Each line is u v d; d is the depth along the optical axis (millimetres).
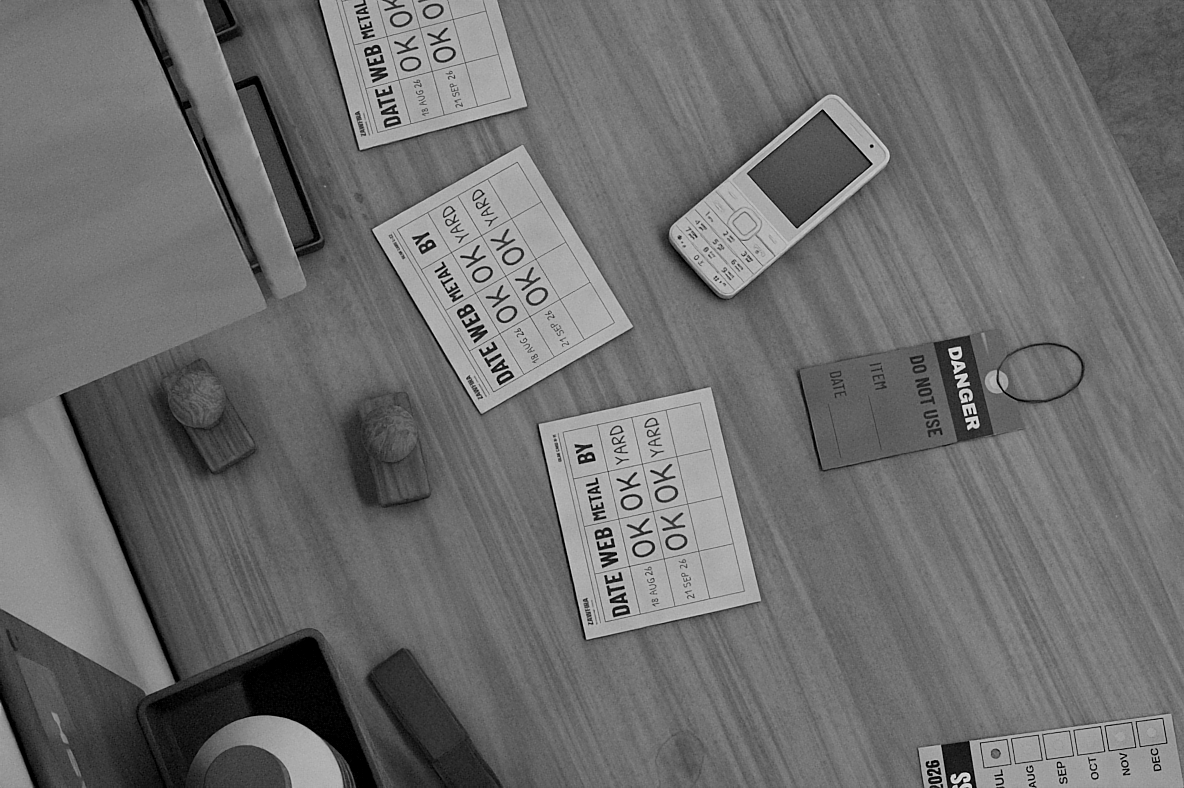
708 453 1494
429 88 1534
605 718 1465
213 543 1480
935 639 1477
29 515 1142
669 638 1474
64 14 757
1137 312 1518
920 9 1552
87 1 755
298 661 1198
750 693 1469
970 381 1506
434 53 1538
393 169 1526
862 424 1499
